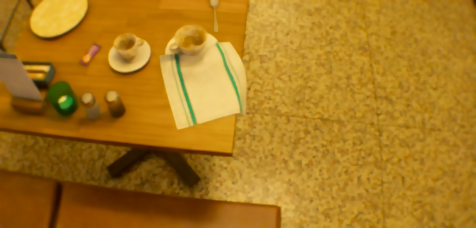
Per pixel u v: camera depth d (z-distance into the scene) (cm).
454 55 201.7
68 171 164.3
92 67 100.1
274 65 193.2
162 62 98.3
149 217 109.3
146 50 101.2
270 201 160.7
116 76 98.7
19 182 112.3
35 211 108.1
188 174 161.8
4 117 92.3
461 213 157.3
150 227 107.9
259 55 195.9
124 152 169.6
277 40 200.8
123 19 108.2
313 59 195.6
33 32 106.4
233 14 109.4
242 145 172.5
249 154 170.6
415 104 184.7
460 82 192.6
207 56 100.4
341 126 177.9
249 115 179.6
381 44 202.4
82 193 111.8
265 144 173.0
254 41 200.1
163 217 109.4
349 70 193.1
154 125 92.2
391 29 208.2
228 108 94.5
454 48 204.4
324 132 176.3
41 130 90.9
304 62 194.5
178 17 108.6
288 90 186.4
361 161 169.7
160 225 108.3
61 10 109.4
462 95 188.5
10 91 89.8
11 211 107.5
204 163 168.2
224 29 106.6
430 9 218.9
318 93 186.1
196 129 92.0
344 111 181.7
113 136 90.6
